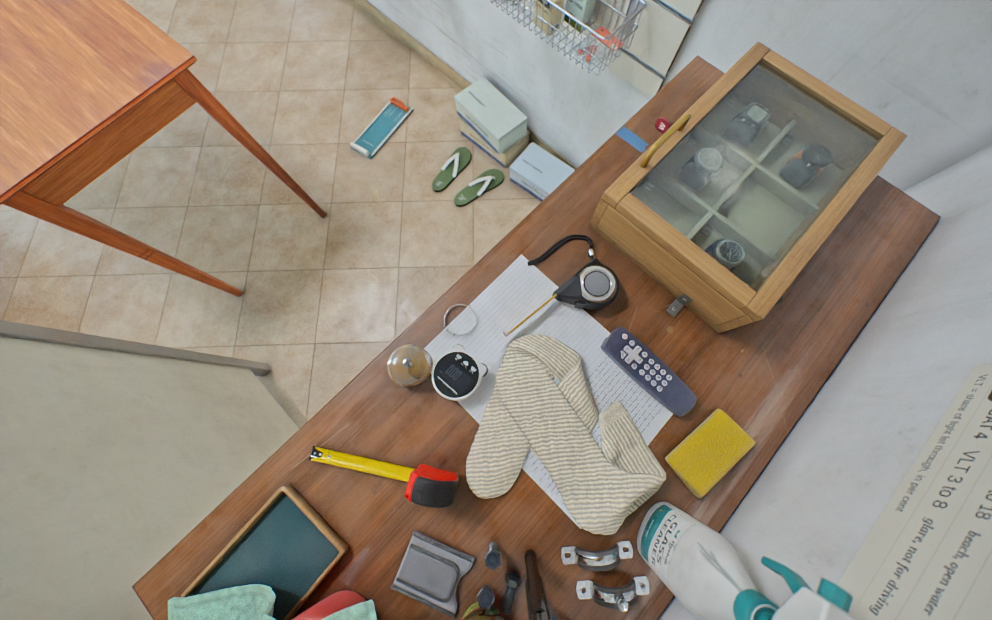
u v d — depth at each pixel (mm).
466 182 1646
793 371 531
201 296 1489
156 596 449
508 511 478
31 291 1490
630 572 460
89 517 543
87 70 845
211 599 434
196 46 1852
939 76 639
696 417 512
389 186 1637
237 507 476
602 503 464
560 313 551
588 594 452
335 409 511
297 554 457
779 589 358
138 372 854
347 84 1793
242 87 1783
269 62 1827
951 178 676
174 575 455
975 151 673
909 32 627
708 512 479
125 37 874
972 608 242
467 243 1564
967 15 572
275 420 1160
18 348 665
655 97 665
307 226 1580
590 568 440
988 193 557
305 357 1425
